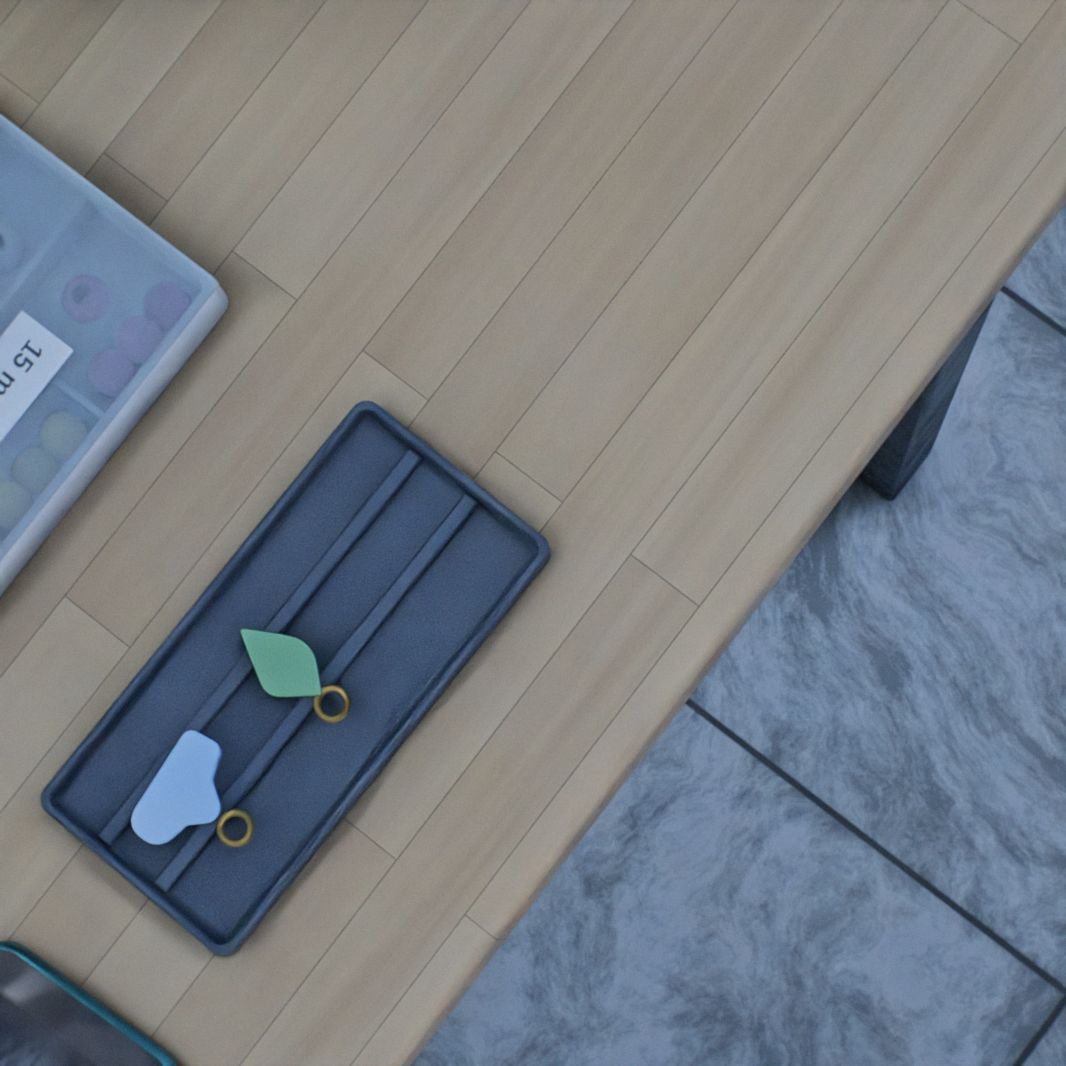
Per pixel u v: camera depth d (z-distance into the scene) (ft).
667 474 2.557
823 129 2.597
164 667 2.552
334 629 2.546
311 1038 2.501
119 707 2.533
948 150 2.584
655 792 5.383
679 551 2.544
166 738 2.543
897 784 5.346
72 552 2.593
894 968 5.290
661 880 5.354
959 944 5.287
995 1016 5.260
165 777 2.511
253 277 2.621
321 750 2.529
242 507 2.586
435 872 2.515
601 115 2.618
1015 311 5.476
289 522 2.566
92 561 2.590
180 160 2.646
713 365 2.570
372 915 2.514
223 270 2.625
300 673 2.516
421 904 2.512
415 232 2.615
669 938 5.335
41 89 2.669
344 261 2.616
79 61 2.671
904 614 5.398
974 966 5.279
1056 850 5.301
